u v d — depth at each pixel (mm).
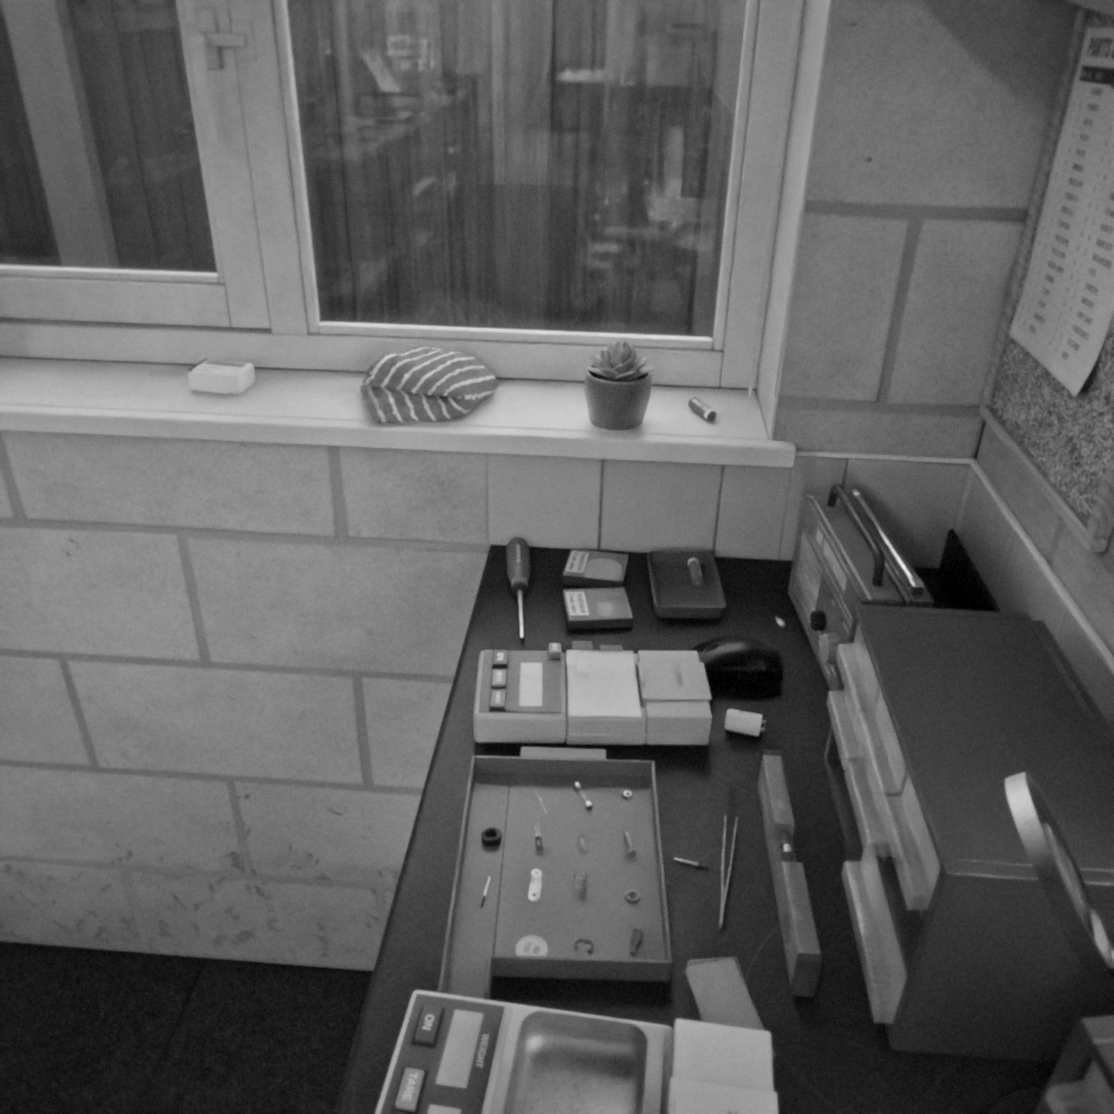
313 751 1521
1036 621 843
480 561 1325
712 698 1031
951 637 820
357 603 1375
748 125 1184
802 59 1111
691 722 944
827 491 1225
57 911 1765
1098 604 875
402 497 1284
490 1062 647
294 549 1338
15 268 1364
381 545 1325
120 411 1241
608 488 1246
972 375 1145
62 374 1352
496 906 789
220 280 1349
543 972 733
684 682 983
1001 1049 681
